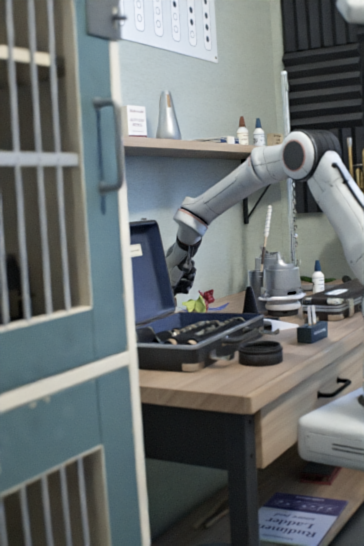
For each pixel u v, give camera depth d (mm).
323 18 2619
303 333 1571
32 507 1144
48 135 1053
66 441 896
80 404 920
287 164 1465
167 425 1322
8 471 809
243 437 1232
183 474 2180
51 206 1062
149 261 1772
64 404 894
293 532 1926
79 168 931
